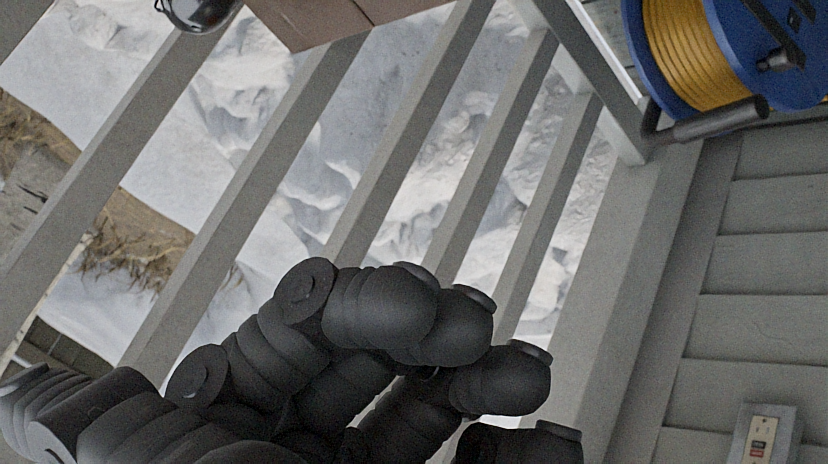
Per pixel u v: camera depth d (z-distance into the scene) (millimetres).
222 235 719
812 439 962
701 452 1033
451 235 930
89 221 635
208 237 715
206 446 111
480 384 154
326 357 147
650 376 1148
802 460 946
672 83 922
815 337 1035
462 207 950
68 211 624
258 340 144
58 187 643
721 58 864
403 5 607
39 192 2638
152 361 667
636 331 1144
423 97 905
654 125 931
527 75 1040
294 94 794
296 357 143
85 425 120
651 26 910
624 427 1123
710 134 847
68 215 623
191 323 694
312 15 662
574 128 1121
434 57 942
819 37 931
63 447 117
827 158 1194
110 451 114
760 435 954
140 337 679
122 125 658
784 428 942
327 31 672
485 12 987
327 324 141
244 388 143
